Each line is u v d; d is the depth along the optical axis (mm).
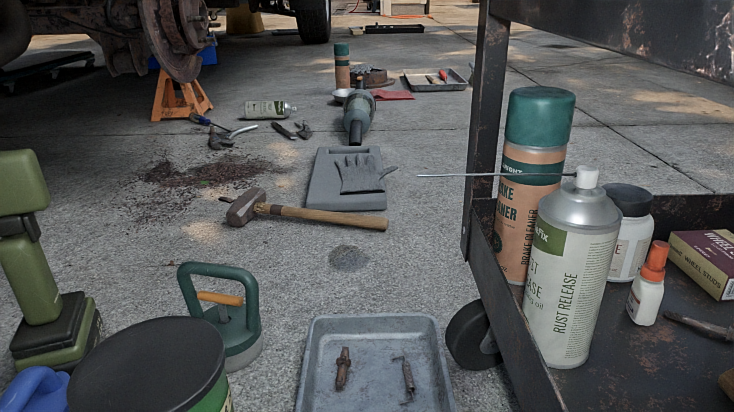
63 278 797
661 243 434
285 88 2150
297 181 1158
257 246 880
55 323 571
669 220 585
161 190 1126
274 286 764
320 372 590
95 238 920
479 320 548
